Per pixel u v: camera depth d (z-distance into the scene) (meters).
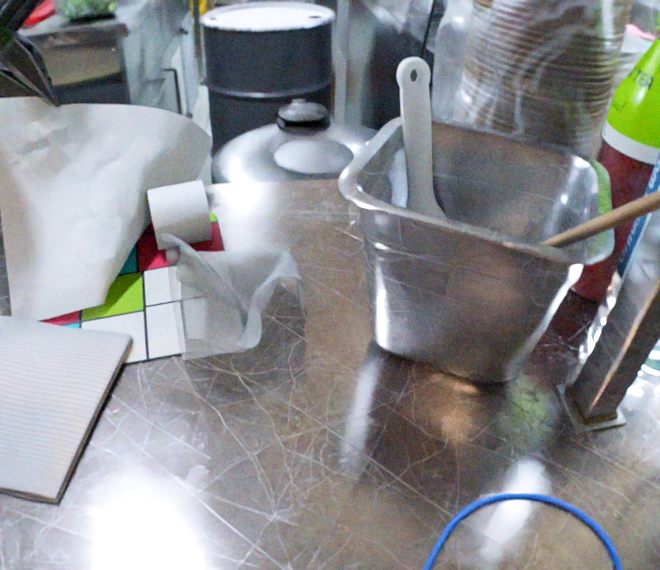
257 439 0.357
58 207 0.461
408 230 0.318
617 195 0.403
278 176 0.966
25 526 0.293
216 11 1.772
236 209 0.581
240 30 1.526
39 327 0.417
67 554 0.282
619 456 0.341
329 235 0.545
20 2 0.410
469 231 0.289
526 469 0.337
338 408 0.379
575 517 0.307
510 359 0.359
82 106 0.488
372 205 0.307
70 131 0.475
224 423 0.366
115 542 0.292
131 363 0.405
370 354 0.420
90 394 0.369
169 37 1.910
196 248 0.522
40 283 0.443
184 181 0.578
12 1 0.425
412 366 0.410
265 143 1.075
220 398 0.383
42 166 0.461
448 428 0.365
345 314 0.455
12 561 0.274
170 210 0.482
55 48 1.192
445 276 0.331
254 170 0.985
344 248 0.528
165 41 1.833
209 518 0.309
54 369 0.384
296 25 1.546
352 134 1.118
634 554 0.282
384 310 0.378
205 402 0.380
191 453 0.346
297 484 0.331
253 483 0.330
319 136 1.102
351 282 0.488
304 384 0.395
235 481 0.331
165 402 0.378
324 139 1.092
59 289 0.441
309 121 1.114
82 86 1.270
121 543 0.292
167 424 0.363
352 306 0.463
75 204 0.464
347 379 0.400
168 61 1.899
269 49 1.569
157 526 0.303
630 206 0.228
